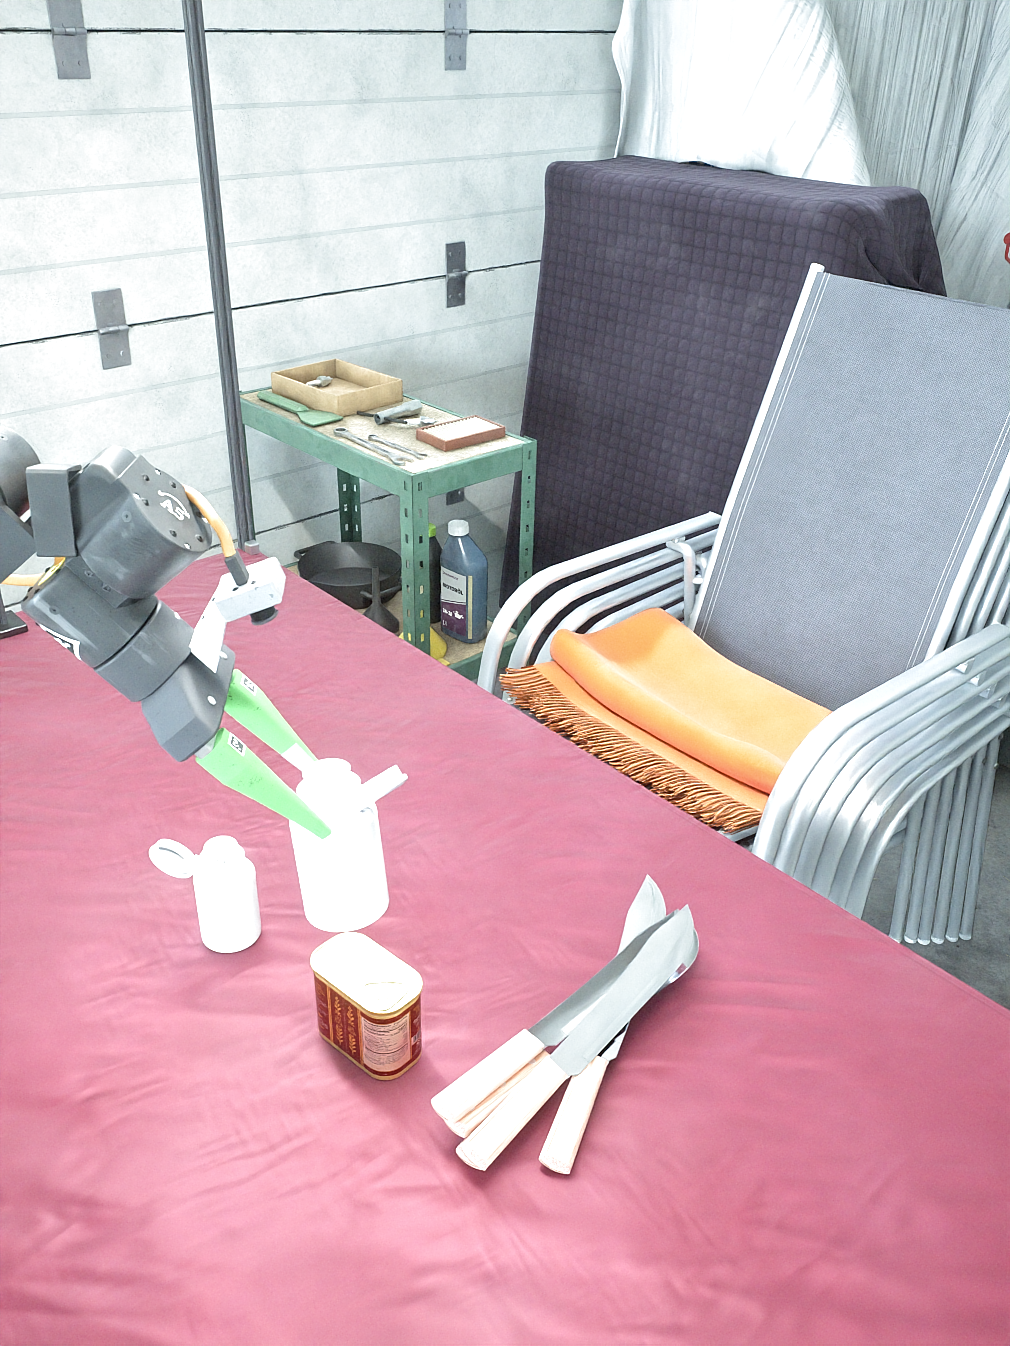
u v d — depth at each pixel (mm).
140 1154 909
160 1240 846
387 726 1451
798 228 2283
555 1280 826
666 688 1870
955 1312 811
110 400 2348
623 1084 977
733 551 2016
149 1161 903
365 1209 871
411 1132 931
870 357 1843
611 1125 941
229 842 1078
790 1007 1056
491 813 1299
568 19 2746
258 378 2559
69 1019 1027
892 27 2937
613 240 2643
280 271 2493
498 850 1243
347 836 732
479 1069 930
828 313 1893
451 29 2530
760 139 2580
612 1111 953
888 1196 890
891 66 2996
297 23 2305
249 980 1072
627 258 2624
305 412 2279
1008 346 1691
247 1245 844
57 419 2289
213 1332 789
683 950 1053
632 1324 799
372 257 2636
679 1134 935
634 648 1945
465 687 1537
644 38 2850
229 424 1793
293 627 1674
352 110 2460
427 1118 943
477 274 2860
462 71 2605
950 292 3438
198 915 1100
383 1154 913
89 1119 936
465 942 1121
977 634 1715
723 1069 993
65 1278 820
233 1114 943
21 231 2109
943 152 3315
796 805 1535
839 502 1876
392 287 2705
